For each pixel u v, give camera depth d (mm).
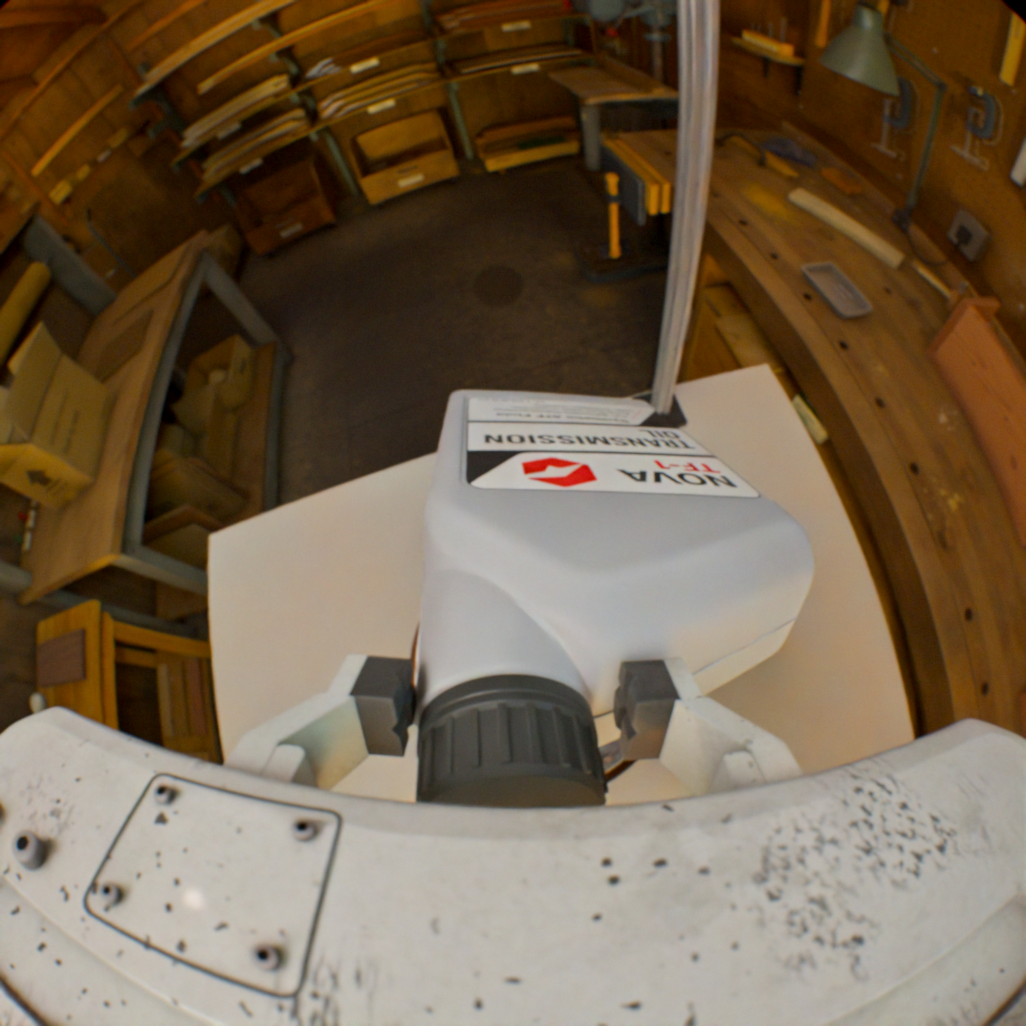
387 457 1720
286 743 69
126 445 870
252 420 1703
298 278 2330
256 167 2130
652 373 1634
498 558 119
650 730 85
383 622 560
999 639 376
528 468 170
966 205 423
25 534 878
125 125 1328
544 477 163
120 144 1372
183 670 1330
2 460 601
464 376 1784
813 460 523
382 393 1838
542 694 87
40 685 800
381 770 496
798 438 537
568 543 120
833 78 539
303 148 2132
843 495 753
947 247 560
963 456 477
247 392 1738
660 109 1096
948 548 445
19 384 582
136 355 1022
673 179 796
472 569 121
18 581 778
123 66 919
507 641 98
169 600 1492
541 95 2133
